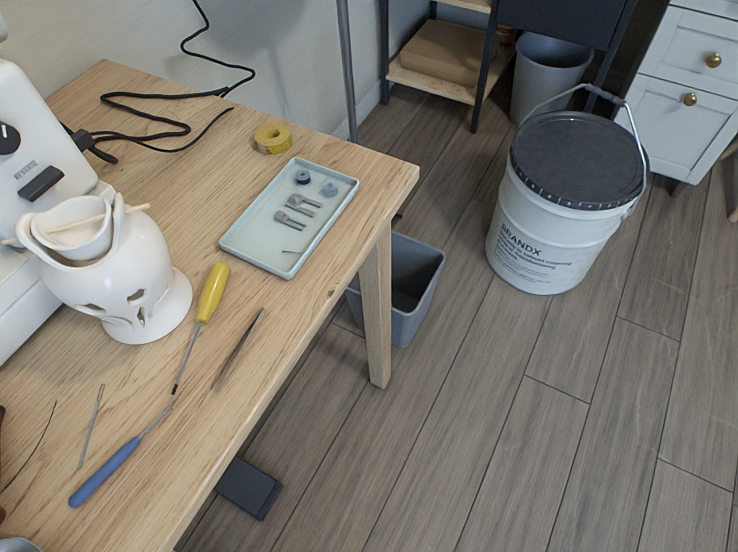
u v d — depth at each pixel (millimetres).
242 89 1140
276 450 1129
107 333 474
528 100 1630
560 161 1095
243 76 1125
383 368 1084
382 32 1597
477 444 1124
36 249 370
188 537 1027
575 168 1081
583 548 994
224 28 1009
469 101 1642
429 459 1108
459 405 1178
